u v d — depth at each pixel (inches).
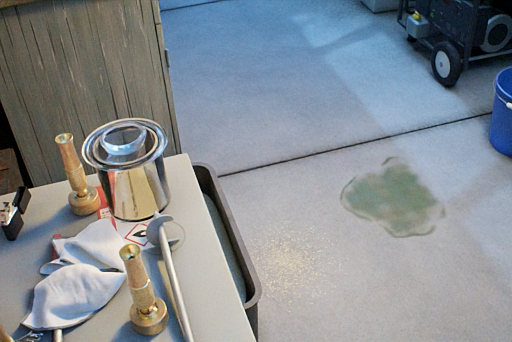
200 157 85.43
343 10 123.43
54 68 59.00
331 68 104.06
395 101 94.94
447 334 59.95
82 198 32.34
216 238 30.90
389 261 68.37
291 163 83.49
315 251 70.19
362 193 77.80
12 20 54.29
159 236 29.84
